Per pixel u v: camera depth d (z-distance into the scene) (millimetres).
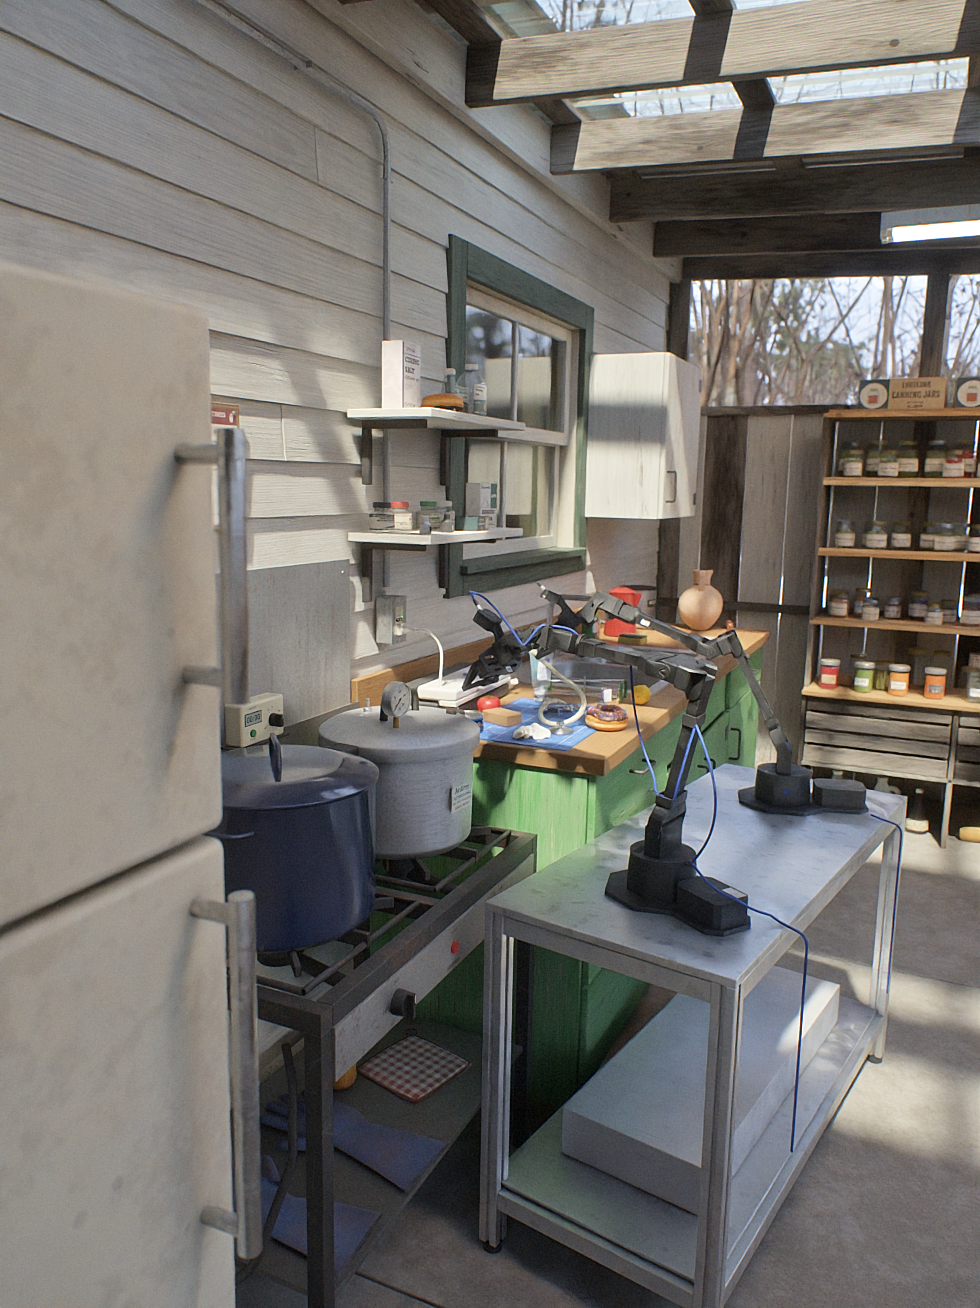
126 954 786
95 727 737
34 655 681
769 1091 2051
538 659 2456
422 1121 1905
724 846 2101
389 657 2526
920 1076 2508
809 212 3364
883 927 2509
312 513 2154
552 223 3255
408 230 2438
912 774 4128
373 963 1529
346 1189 1719
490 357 5005
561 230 3331
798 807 2340
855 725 4196
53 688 698
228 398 1885
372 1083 2024
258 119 1892
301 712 2161
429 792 1865
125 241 1622
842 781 2401
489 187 2825
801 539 4584
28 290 652
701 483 4743
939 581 4360
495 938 1799
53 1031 724
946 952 3188
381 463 2399
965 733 4018
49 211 1474
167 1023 837
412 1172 1744
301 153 2019
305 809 1469
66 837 720
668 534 4808
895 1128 2302
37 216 1464
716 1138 1592
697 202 3496
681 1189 1821
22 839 685
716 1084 1580
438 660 2714
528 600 3345
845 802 2340
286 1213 1636
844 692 4219
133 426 746
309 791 1492
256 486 1978
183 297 1747
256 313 1932
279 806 1450
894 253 4256
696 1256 1633
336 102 2116
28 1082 707
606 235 3769
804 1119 2092
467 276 2723
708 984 1560
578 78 2414
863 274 4318
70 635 708
